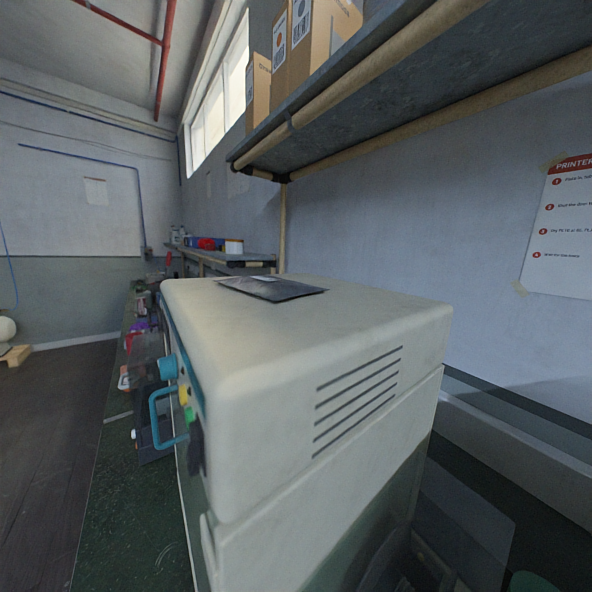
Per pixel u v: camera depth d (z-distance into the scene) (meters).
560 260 0.363
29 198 2.396
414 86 0.381
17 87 2.196
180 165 3.114
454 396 0.512
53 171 2.464
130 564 0.408
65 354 2.610
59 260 2.626
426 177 0.519
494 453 0.433
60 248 2.612
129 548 0.429
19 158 2.305
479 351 0.465
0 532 1.044
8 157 2.261
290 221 0.997
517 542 0.442
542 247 0.378
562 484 0.363
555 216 0.363
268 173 0.849
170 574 0.399
